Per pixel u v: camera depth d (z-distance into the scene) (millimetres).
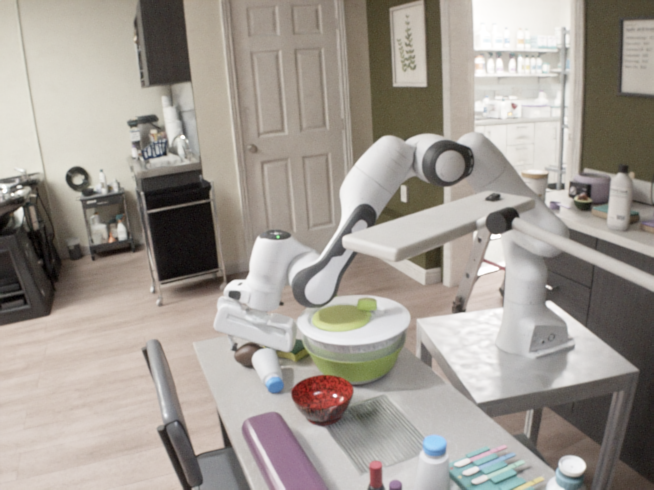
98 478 2063
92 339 3289
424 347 1631
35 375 2888
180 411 1106
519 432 2163
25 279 3570
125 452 2221
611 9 1969
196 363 2928
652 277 485
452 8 2996
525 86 6283
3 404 2608
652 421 1668
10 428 2404
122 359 3019
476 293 3544
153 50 3480
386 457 985
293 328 1274
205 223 3720
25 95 4396
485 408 1219
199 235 3729
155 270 3626
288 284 1254
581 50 2165
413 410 1117
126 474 2085
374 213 1156
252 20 3654
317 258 1212
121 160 4921
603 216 1850
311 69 3933
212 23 3558
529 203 707
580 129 2295
